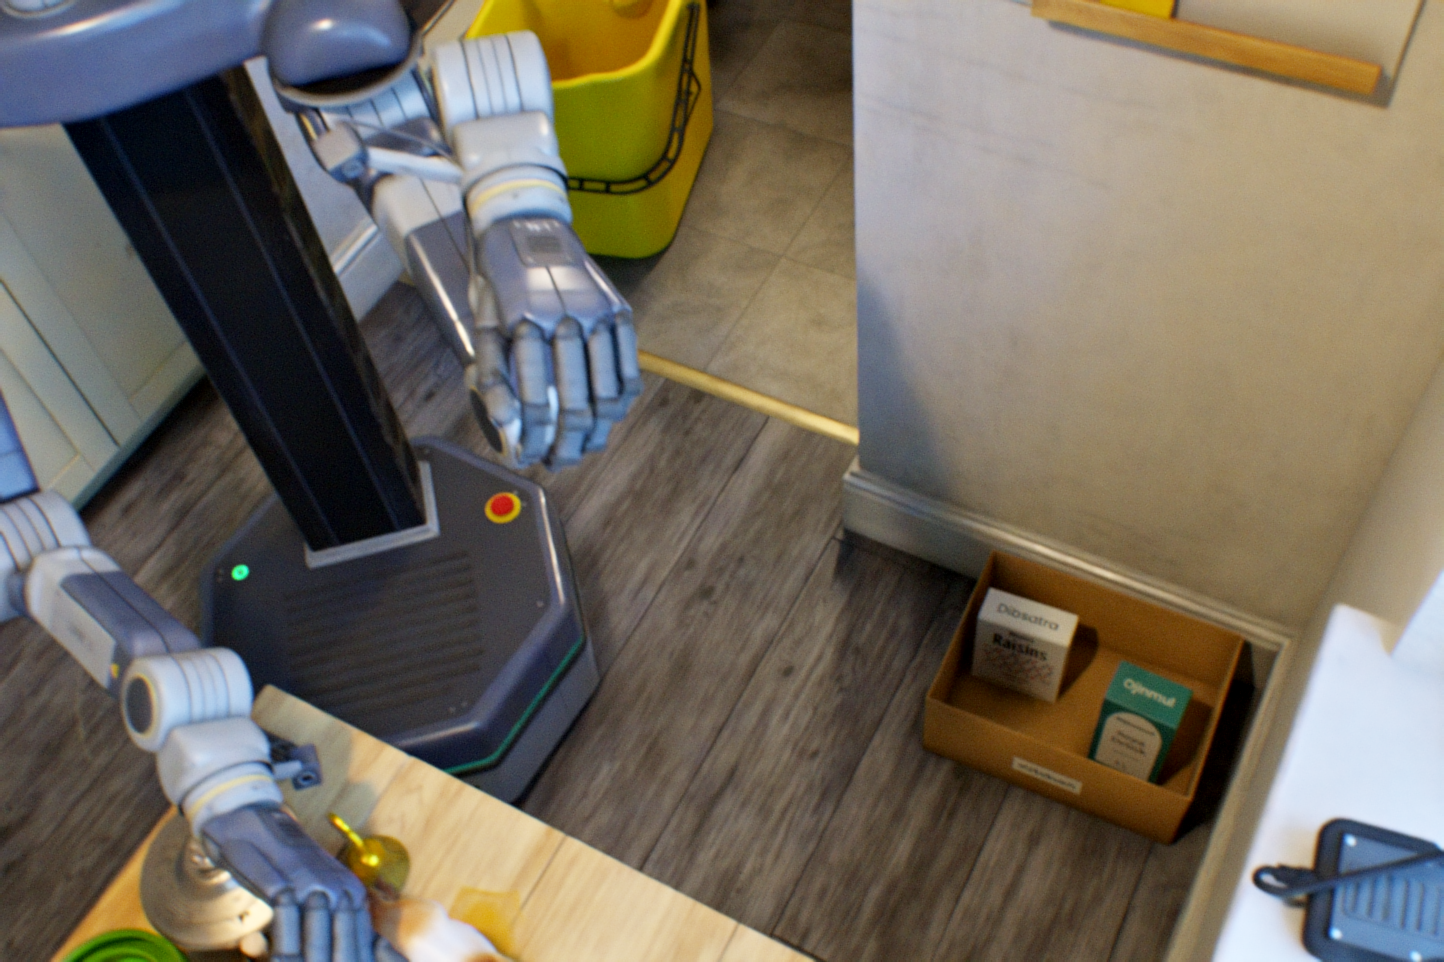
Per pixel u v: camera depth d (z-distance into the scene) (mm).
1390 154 1247
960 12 1357
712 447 2274
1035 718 1943
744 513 2193
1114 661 1981
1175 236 1435
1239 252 1411
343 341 1607
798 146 2669
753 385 2341
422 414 2374
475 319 803
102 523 2304
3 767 2059
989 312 1657
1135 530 1836
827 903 1826
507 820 1141
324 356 1617
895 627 2051
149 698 952
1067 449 1779
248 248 1470
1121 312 1553
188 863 1056
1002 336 1678
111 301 2165
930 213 1582
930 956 1774
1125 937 1765
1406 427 1459
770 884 1848
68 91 1108
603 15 2621
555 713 1915
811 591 2100
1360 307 1389
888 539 2119
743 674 2030
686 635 2077
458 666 1796
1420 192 1261
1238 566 1788
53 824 1998
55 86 1104
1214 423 1613
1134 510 1806
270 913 1046
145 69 1117
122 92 1122
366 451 1761
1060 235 1511
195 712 960
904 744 1944
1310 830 831
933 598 2073
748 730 1979
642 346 2414
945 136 1485
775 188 2609
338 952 886
